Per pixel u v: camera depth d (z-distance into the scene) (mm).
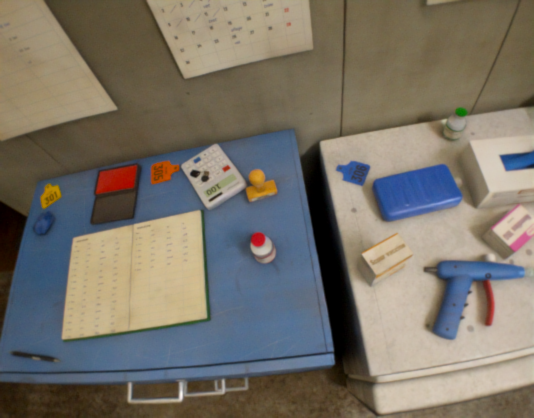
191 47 534
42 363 590
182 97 636
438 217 631
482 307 539
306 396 1255
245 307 572
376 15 512
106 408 1365
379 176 698
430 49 576
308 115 712
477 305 542
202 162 723
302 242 608
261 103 669
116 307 604
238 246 629
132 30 500
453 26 533
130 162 788
